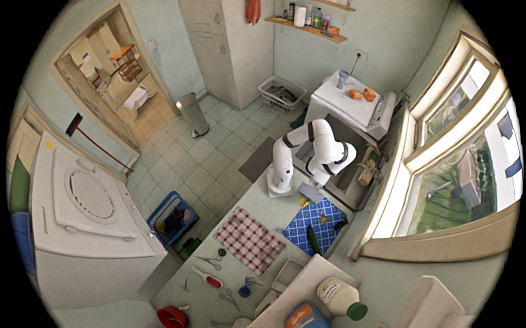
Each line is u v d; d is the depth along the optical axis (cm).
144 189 184.4
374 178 85.2
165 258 128.9
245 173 190.1
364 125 104.7
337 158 53.0
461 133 26.1
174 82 182.9
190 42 155.8
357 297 23.2
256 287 70.7
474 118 17.1
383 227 53.1
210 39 133.9
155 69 143.9
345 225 81.6
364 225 61.9
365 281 35.9
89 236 26.0
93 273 22.9
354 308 19.4
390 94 104.4
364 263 44.0
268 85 237.6
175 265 132.8
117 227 41.0
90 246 23.8
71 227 19.0
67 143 75.9
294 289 38.0
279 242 78.9
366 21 81.5
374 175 77.5
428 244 20.8
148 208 174.8
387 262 33.2
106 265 28.7
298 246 78.3
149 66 134.2
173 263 133.1
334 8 89.6
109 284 31.5
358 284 36.9
